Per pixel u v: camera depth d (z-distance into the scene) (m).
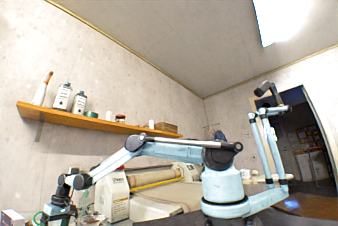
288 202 1.211
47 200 0.568
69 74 0.880
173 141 0.310
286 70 1.887
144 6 1.066
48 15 0.835
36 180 0.563
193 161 0.319
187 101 2.260
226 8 1.112
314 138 3.233
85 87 0.952
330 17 1.034
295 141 3.589
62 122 0.712
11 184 0.462
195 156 0.312
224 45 1.543
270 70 2.052
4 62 0.561
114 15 1.111
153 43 1.461
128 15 1.128
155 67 1.794
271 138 0.340
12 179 0.475
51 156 0.660
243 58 1.771
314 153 2.920
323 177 2.637
